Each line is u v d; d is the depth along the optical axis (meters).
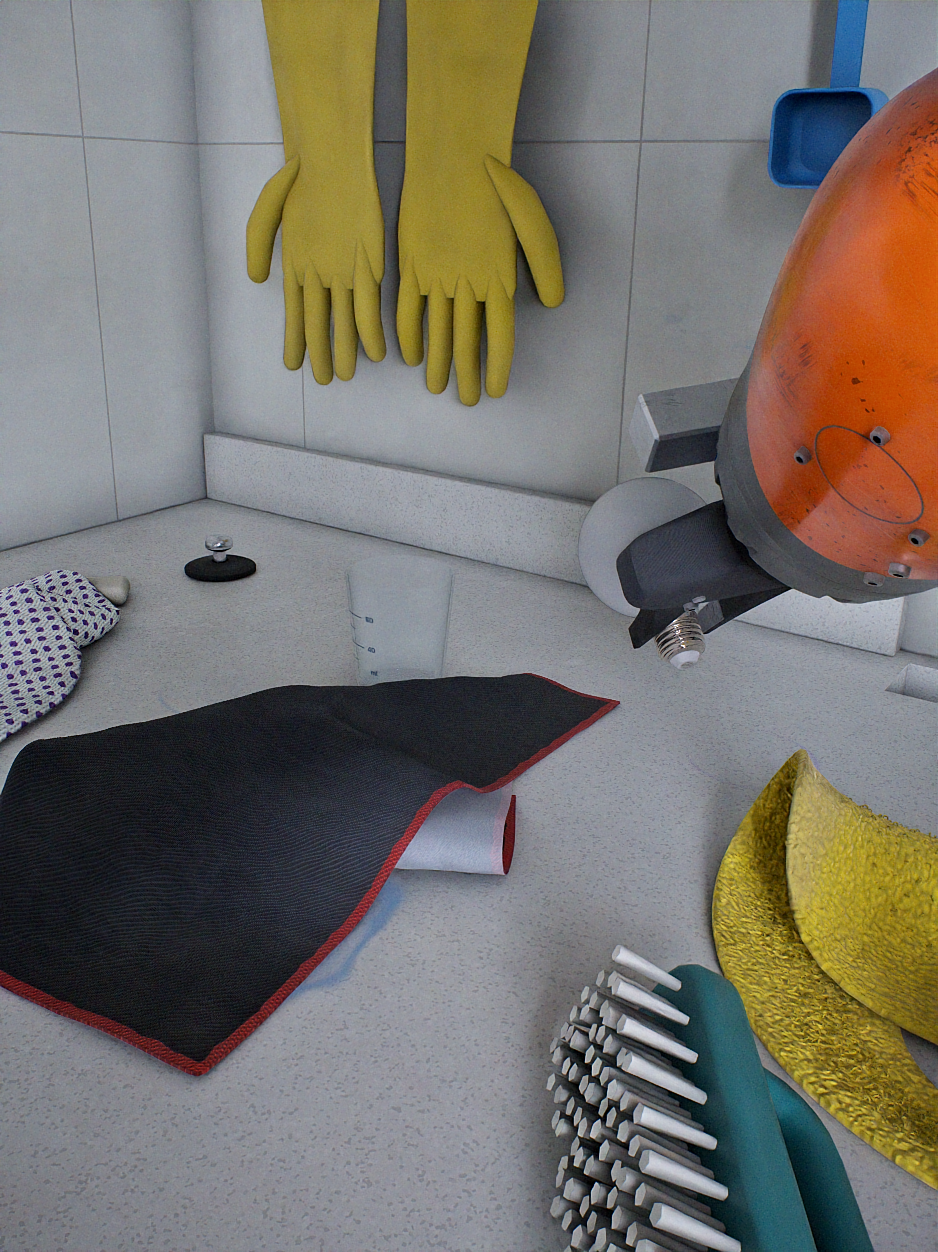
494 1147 0.340
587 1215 0.280
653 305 0.756
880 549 0.323
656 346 0.763
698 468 0.770
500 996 0.404
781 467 0.332
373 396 0.914
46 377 0.877
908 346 0.250
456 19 0.733
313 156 0.821
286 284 0.872
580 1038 0.329
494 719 0.607
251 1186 0.325
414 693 0.607
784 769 0.472
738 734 0.605
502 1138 0.343
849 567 0.354
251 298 0.960
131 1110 0.350
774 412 0.318
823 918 0.418
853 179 0.262
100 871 0.437
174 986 0.400
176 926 0.429
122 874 0.437
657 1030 0.318
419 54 0.758
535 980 0.412
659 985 0.350
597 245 0.767
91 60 0.849
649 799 0.538
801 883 0.417
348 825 0.477
